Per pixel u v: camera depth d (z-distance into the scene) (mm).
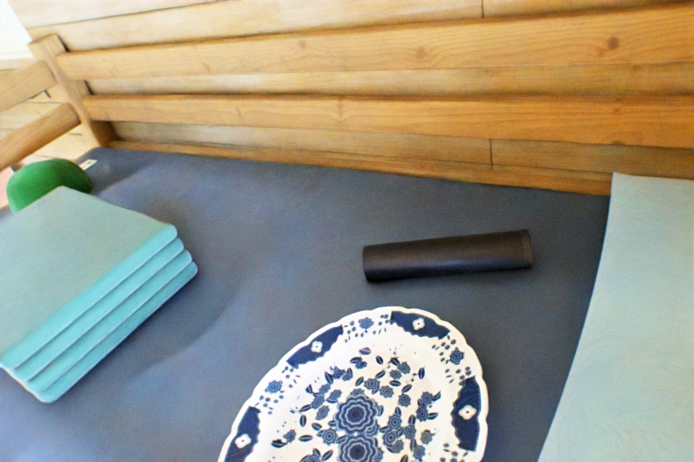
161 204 1063
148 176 1188
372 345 606
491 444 494
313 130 1094
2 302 701
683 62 619
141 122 1412
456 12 770
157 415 623
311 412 561
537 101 748
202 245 901
